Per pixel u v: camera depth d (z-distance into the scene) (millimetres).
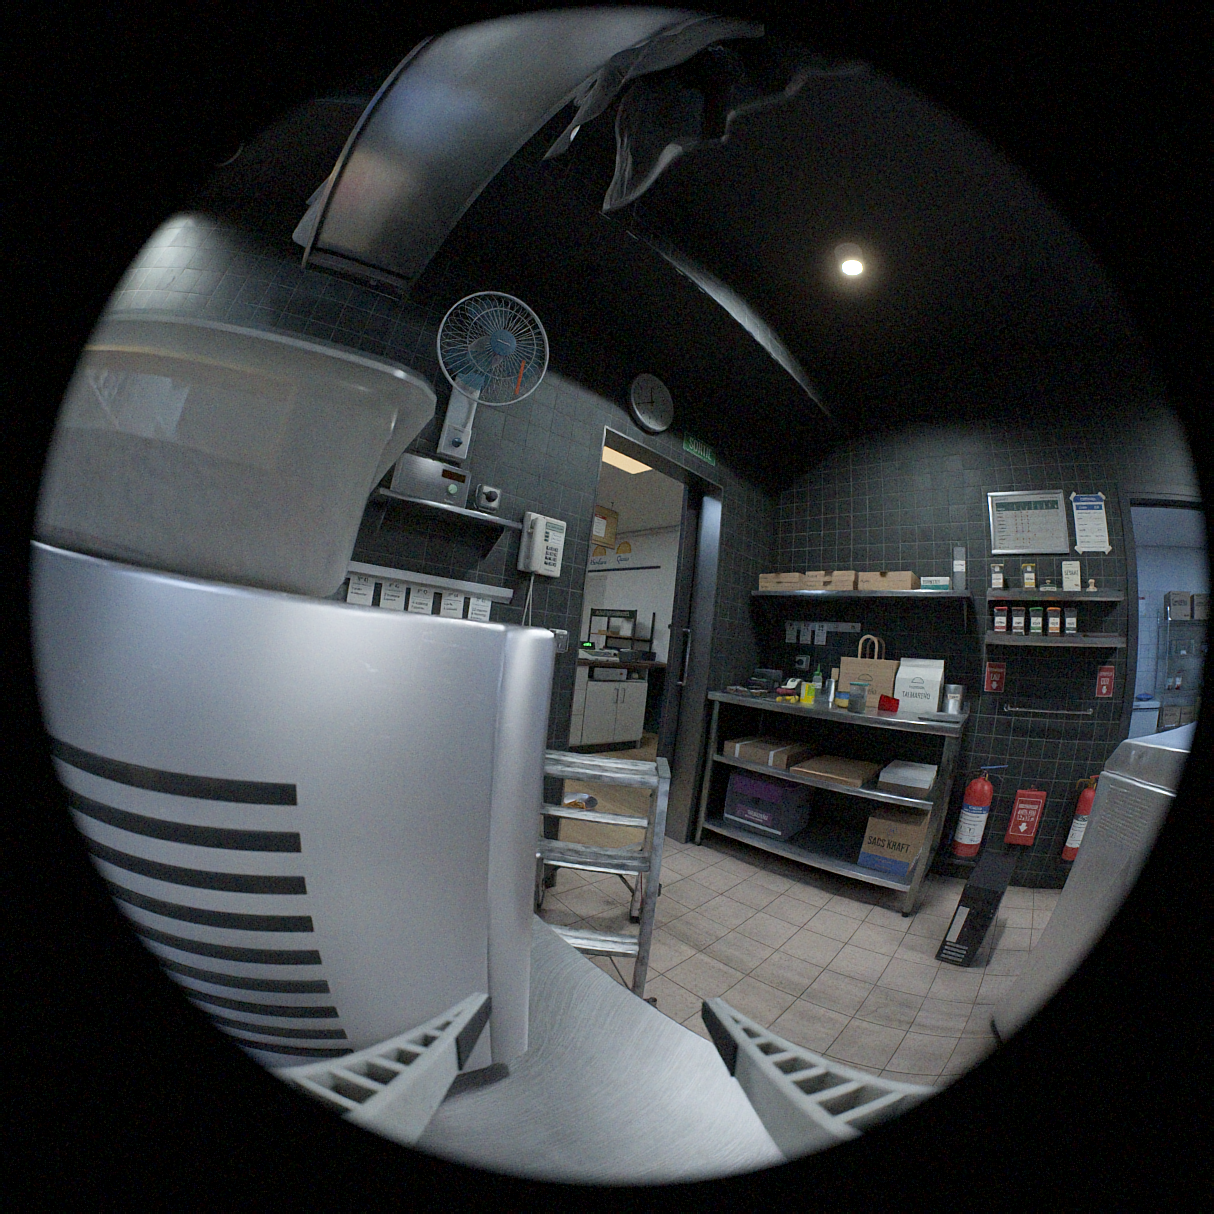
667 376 2189
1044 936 540
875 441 2391
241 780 89
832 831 2129
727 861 2090
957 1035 540
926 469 2138
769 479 2878
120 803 57
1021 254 989
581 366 1811
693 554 2578
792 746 2293
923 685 1895
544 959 247
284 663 101
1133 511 2069
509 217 1178
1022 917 1050
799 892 1732
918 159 813
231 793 85
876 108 642
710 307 1605
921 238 1239
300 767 102
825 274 1681
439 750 132
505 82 396
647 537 6151
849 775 1846
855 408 2503
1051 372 1499
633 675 4536
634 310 1688
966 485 1953
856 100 645
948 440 2038
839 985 1019
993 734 1689
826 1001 946
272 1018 70
